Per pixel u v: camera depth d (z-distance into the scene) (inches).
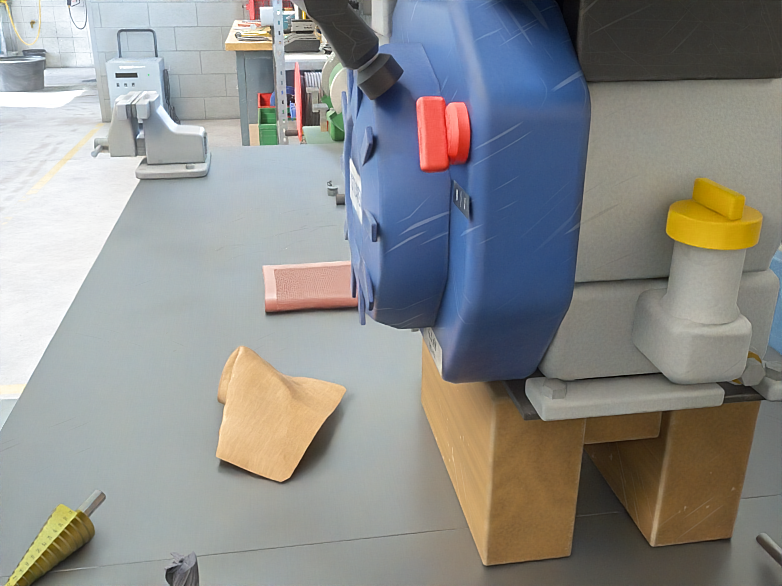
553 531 19.60
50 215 168.84
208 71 271.07
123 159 218.79
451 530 21.02
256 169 59.02
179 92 272.19
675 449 19.22
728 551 20.28
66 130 258.05
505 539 19.45
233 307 34.88
